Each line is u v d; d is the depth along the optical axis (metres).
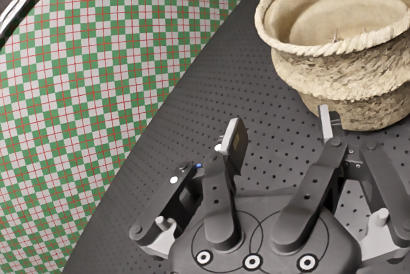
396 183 0.081
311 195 0.092
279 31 0.422
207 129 0.659
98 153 0.772
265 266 0.081
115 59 0.735
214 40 0.910
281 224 0.085
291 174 0.446
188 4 0.840
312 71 0.322
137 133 0.849
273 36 0.371
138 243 0.116
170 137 0.742
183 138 0.701
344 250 0.072
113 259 0.608
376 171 0.091
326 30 0.498
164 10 0.791
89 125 0.733
